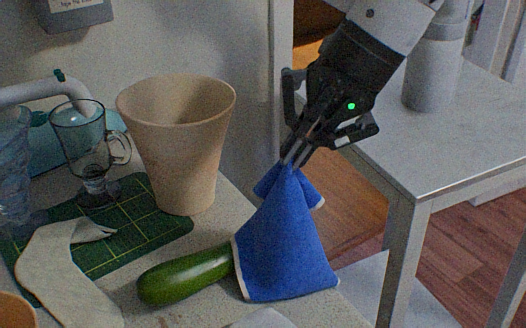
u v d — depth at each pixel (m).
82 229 0.724
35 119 0.829
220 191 0.810
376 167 0.848
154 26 0.998
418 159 0.848
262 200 0.649
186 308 0.632
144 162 0.715
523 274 1.119
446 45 0.882
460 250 1.950
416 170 0.825
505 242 1.980
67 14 0.833
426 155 0.857
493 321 1.249
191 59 1.081
